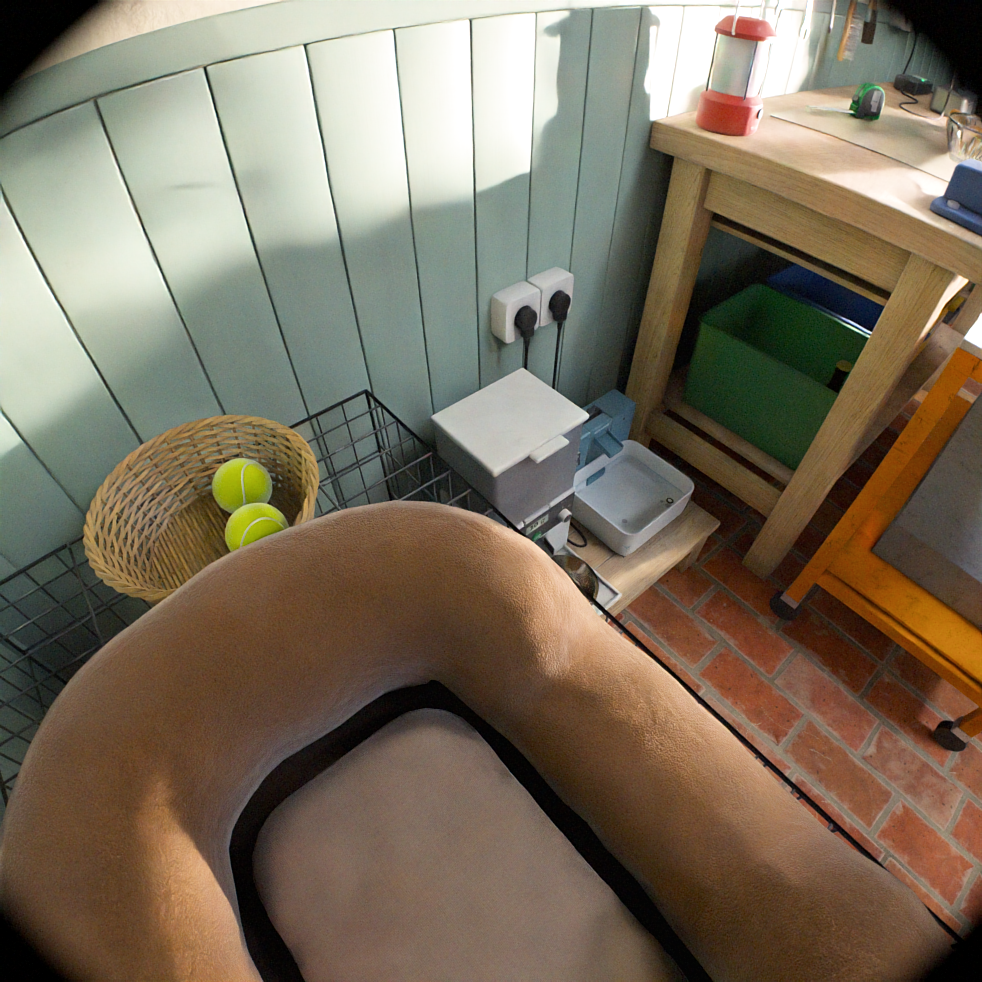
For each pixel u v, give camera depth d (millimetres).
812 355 1312
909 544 1046
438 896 358
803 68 1105
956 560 989
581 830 429
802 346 1321
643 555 1200
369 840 382
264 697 363
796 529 1182
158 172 519
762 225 927
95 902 249
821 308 1259
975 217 670
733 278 1495
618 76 817
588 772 385
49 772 287
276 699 369
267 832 391
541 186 864
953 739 1032
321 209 661
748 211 933
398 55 598
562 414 918
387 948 338
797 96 1106
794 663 1204
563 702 408
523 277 965
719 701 1155
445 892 360
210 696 341
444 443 1104
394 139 663
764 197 896
